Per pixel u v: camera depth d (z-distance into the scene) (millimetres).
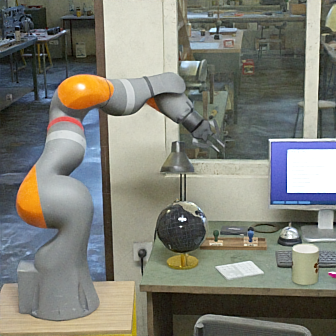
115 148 3527
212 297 3621
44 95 11104
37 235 5603
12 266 5057
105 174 3558
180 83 2958
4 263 5109
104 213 3608
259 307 3609
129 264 3667
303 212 3513
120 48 3407
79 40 15301
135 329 2846
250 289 2854
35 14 14619
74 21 15215
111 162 3546
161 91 2908
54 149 2588
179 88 2947
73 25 15237
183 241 2946
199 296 3626
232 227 3421
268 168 3292
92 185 6777
